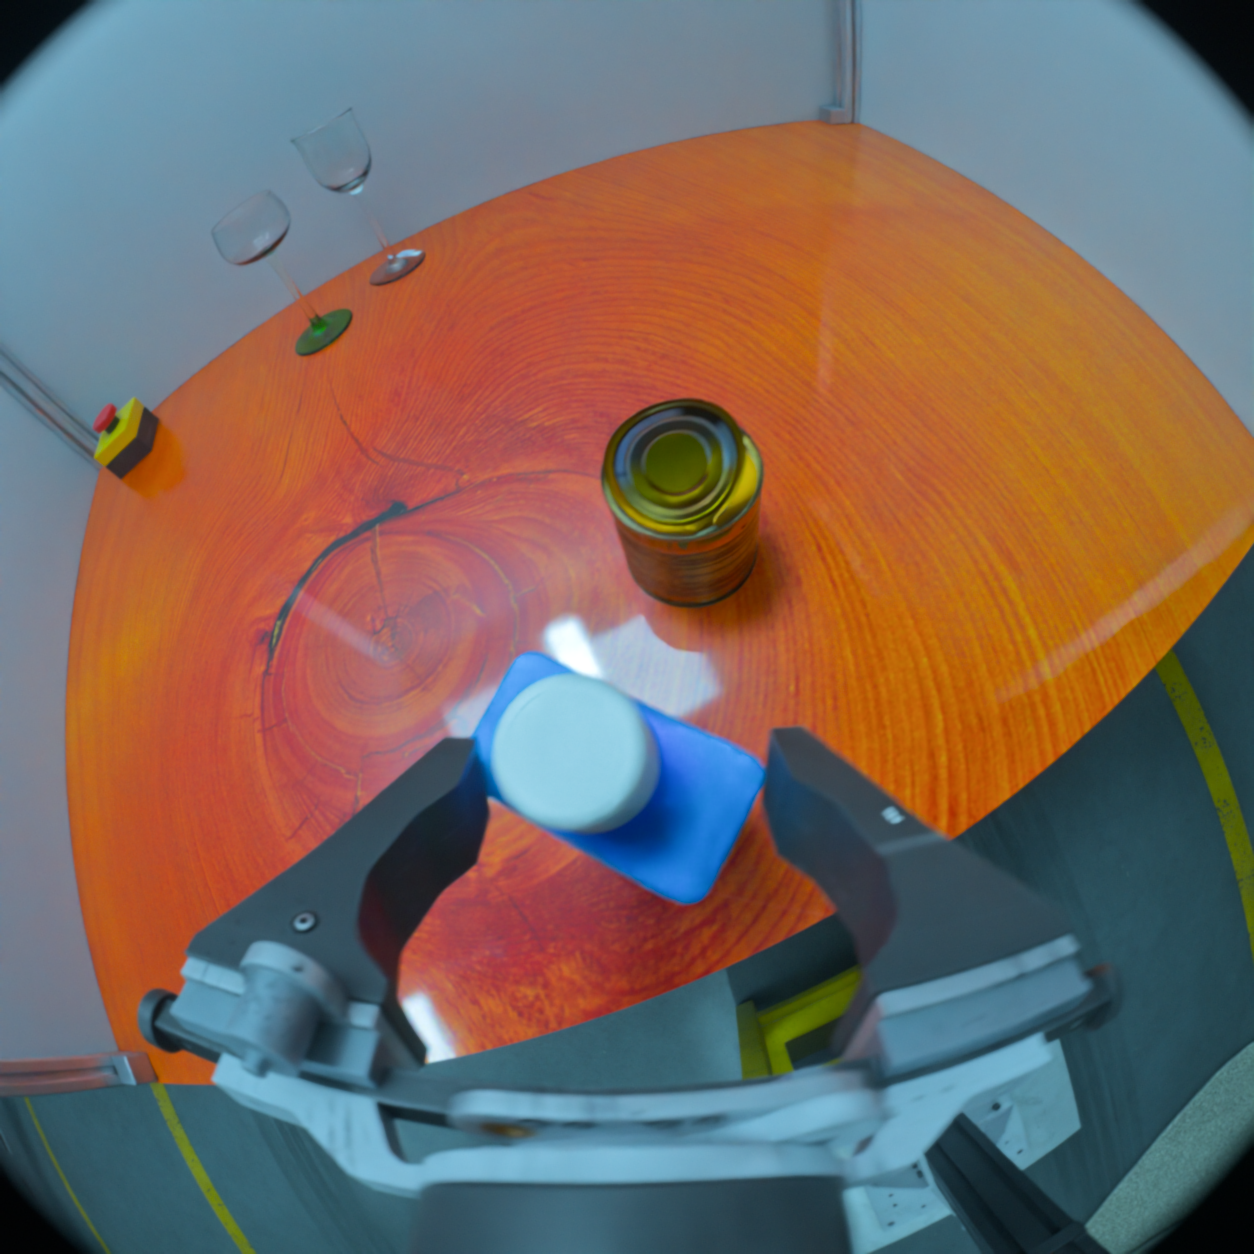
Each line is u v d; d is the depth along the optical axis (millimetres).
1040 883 821
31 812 292
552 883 265
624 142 535
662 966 241
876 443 325
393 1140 54
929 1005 62
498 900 266
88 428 493
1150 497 273
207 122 291
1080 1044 647
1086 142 258
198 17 166
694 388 365
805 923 236
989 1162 251
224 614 373
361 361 455
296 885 88
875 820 102
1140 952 684
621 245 453
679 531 242
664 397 366
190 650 368
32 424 400
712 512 241
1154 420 293
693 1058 839
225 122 304
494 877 271
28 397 383
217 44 212
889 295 377
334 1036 62
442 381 416
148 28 138
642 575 294
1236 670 822
